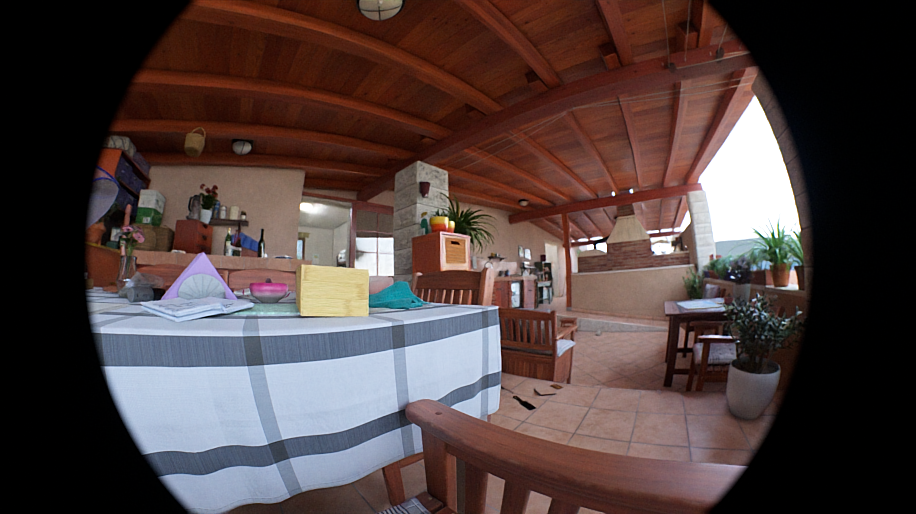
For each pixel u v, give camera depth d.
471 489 0.265
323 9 0.694
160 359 0.132
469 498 0.265
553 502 0.174
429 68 1.318
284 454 0.221
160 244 1.047
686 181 3.342
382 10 0.717
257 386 0.224
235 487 0.148
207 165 1.620
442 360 0.461
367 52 1.031
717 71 0.603
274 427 0.225
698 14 0.408
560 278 9.558
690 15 0.468
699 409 0.688
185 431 0.127
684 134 1.835
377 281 3.895
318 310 0.397
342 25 0.849
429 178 2.605
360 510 0.499
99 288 0.276
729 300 1.171
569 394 1.414
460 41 1.131
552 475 0.170
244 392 0.208
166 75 0.517
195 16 0.328
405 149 2.710
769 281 0.879
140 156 0.849
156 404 0.112
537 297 6.656
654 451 0.581
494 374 0.572
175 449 0.109
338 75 1.283
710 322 1.157
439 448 0.309
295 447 0.238
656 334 3.059
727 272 1.812
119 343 0.093
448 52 1.234
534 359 1.949
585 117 2.001
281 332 0.267
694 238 3.300
